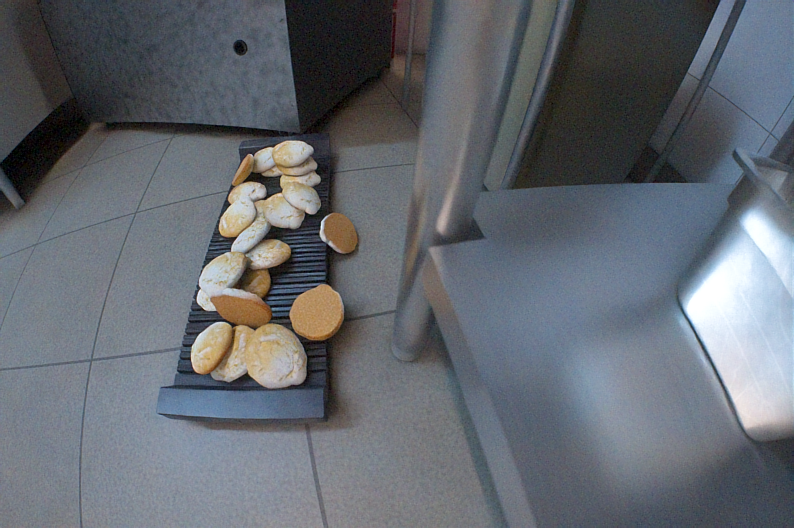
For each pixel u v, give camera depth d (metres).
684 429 0.103
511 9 0.078
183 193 0.507
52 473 0.206
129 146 0.641
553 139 0.356
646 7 0.198
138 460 0.244
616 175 0.444
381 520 0.236
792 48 0.146
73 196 0.520
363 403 0.306
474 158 0.130
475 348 0.134
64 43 0.450
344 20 0.520
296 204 0.408
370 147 0.597
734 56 0.253
